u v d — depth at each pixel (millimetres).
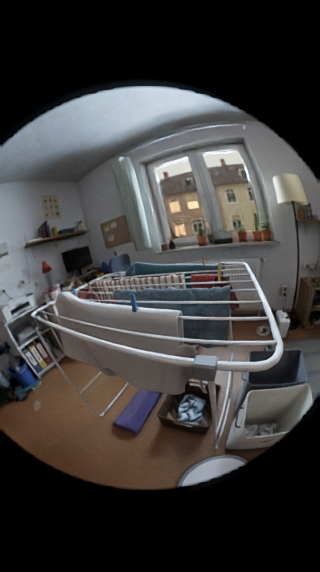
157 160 1494
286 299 1257
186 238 1780
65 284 2015
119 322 354
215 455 363
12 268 1303
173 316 286
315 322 823
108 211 1986
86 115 577
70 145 981
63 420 727
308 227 823
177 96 437
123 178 1462
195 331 428
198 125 906
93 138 1003
